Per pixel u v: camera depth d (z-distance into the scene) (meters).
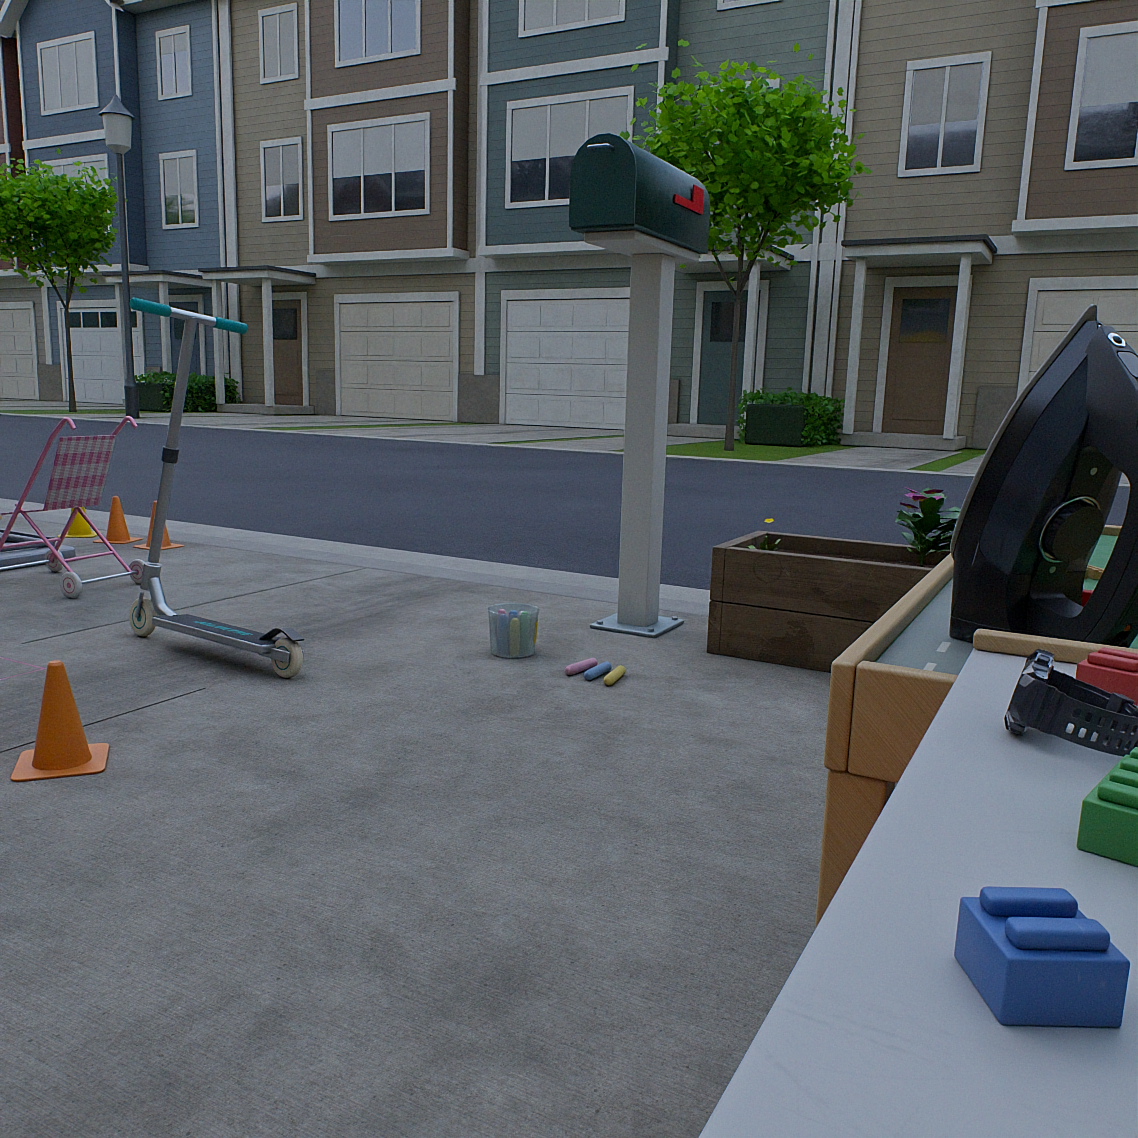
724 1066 0.971
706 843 1.450
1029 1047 0.242
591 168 2.307
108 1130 0.865
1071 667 0.593
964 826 0.367
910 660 0.786
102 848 1.378
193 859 1.355
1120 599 0.748
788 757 1.804
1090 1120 0.218
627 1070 0.961
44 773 1.618
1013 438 0.800
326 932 1.186
